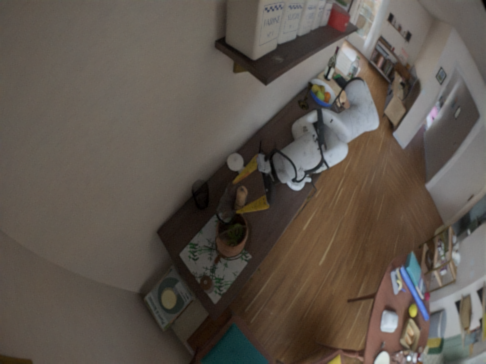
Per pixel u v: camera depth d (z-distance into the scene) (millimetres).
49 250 358
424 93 1687
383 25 2934
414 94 2085
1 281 107
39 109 198
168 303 1075
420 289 851
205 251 858
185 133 669
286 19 456
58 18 142
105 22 236
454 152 1408
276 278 1639
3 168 141
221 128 843
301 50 526
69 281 442
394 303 852
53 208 331
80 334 349
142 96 431
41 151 241
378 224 1915
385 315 803
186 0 346
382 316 814
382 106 3003
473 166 954
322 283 1631
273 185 551
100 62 281
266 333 1443
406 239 1849
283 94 1163
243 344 1000
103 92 329
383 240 1832
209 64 551
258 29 393
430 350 1006
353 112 496
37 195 266
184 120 623
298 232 1823
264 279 1631
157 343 876
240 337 1017
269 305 1542
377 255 1755
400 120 2524
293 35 533
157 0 295
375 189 2118
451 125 1648
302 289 1606
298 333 1444
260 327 1462
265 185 559
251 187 1003
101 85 314
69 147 313
